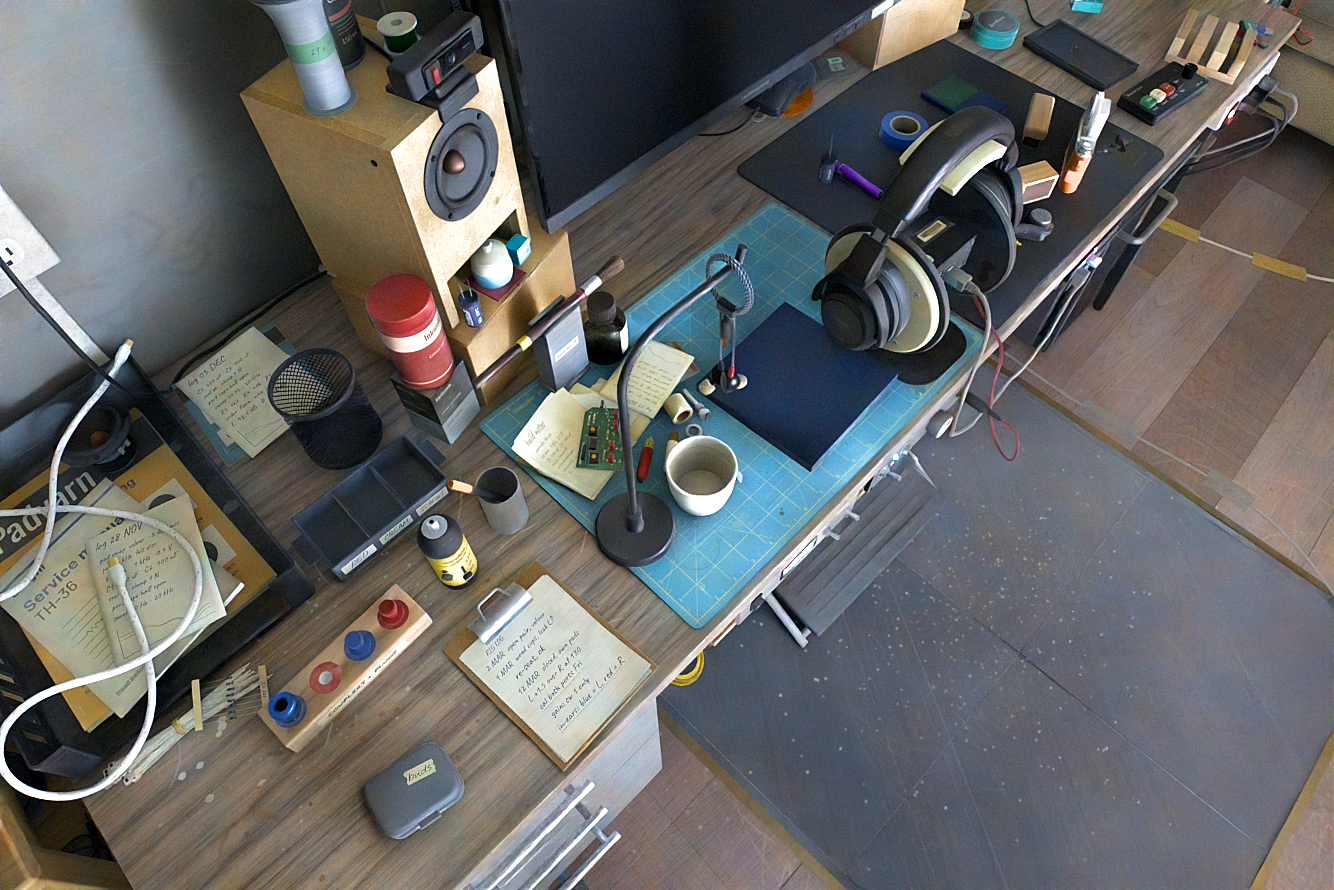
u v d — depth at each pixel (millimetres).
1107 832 1317
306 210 767
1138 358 1833
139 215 801
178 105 765
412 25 677
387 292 718
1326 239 2034
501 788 678
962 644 1491
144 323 875
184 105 769
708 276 639
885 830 1327
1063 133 1109
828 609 1469
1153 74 1158
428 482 829
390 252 747
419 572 781
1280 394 1777
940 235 815
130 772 678
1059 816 1333
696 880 1292
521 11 665
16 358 792
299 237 958
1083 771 1370
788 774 1376
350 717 709
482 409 879
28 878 634
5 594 727
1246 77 1188
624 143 852
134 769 681
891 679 1459
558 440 840
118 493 807
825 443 834
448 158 701
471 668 727
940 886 1281
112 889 761
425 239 707
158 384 902
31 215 725
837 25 1006
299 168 713
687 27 818
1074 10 1279
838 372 881
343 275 834
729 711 1433
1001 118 709
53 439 794
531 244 862
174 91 754
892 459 944
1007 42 1212
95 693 703
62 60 669
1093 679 1452
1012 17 1221
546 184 805
